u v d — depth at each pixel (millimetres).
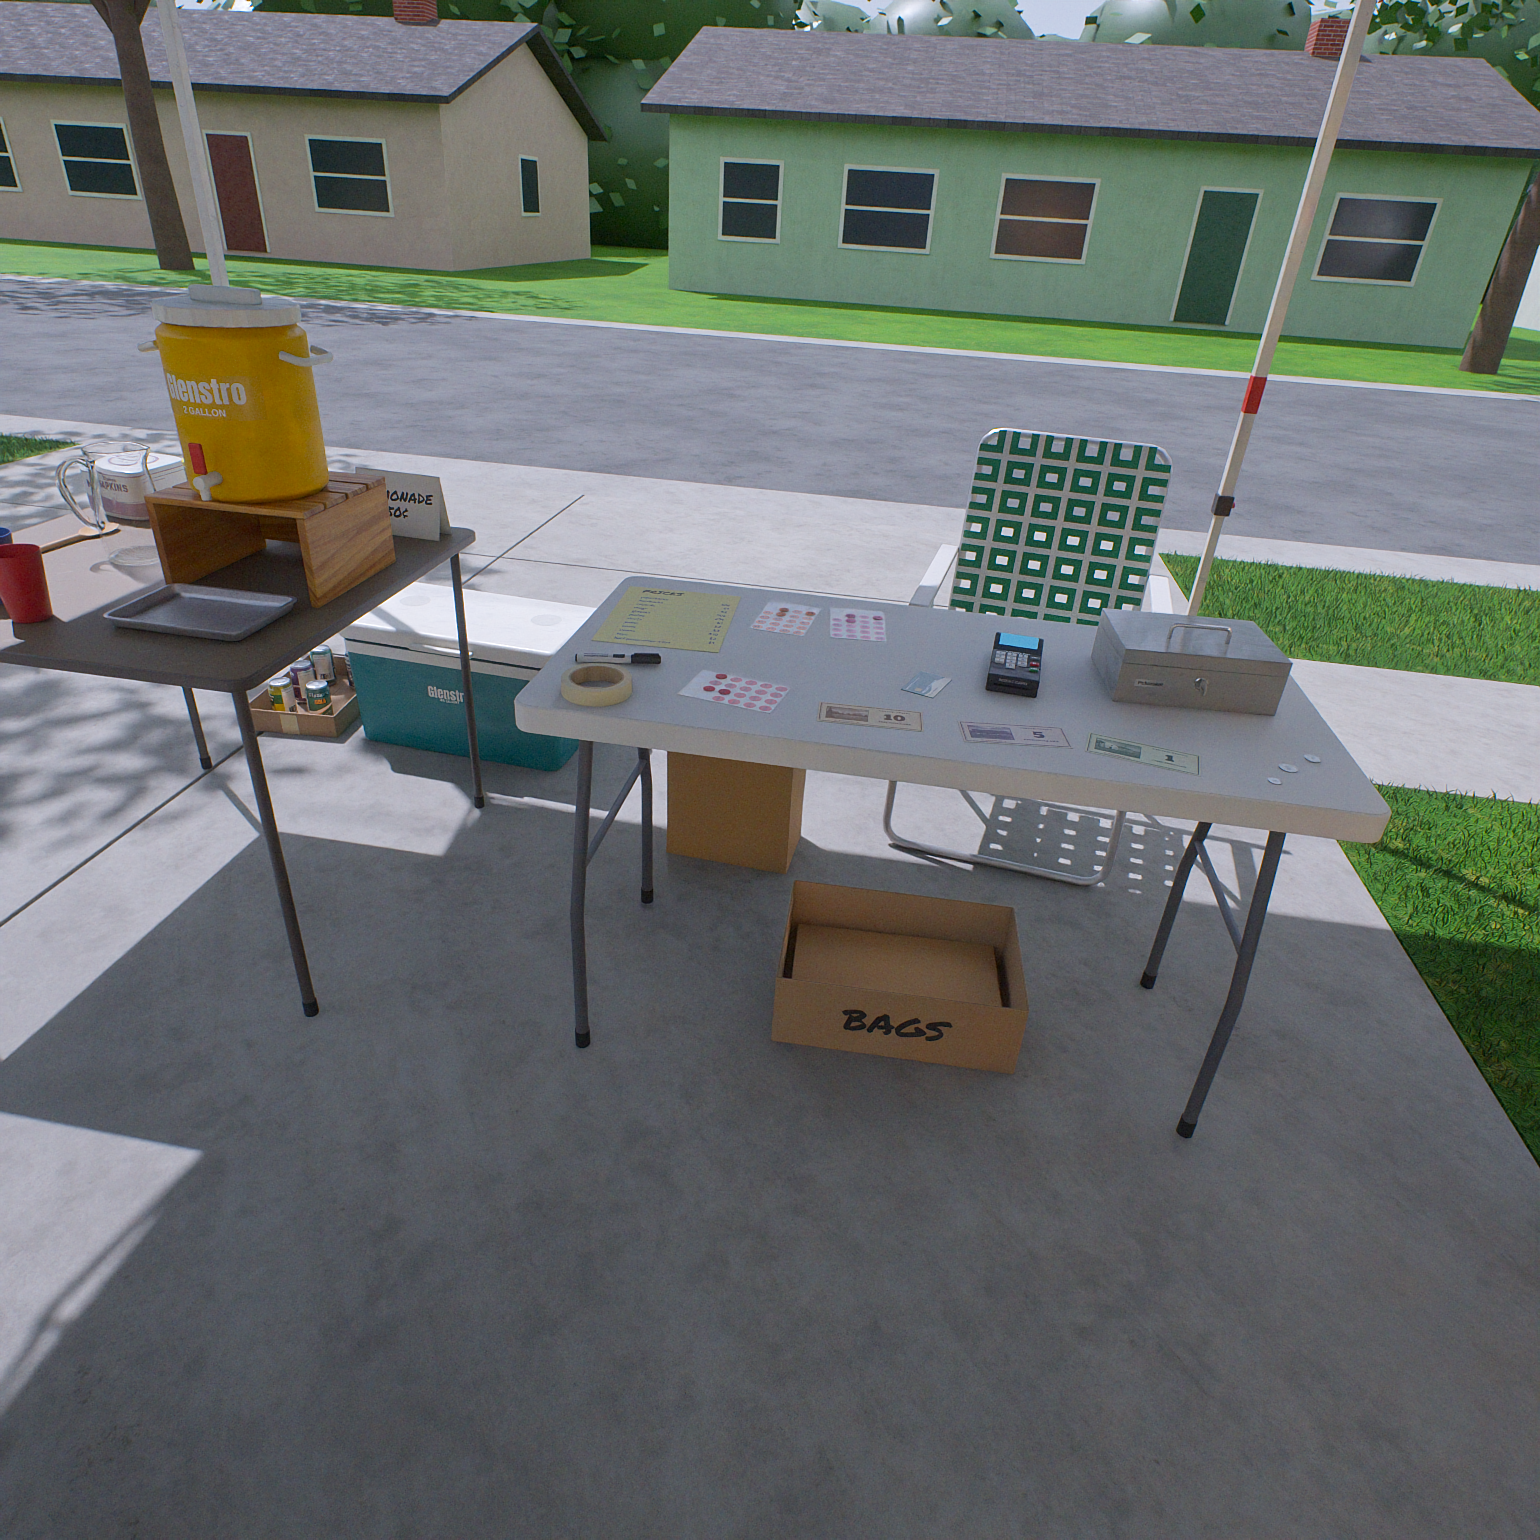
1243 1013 2019
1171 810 1327
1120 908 2309
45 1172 1547
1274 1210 1611
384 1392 1292
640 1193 1573
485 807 2536
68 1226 1470
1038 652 1623
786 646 1668
